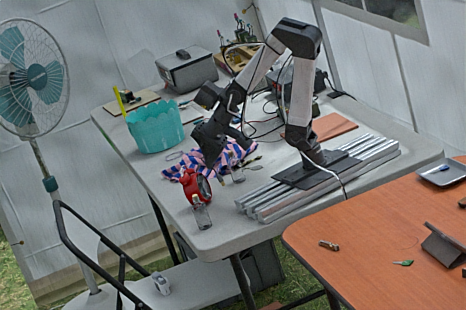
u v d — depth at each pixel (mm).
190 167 3529
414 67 3307
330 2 3777
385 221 2841
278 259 4383
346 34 3765
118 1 4542
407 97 3461
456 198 2838
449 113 3195
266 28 4694
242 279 3243
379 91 3684
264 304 4299
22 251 4796
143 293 3598
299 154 3443
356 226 2865
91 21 4540
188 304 3432
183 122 4050
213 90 3107
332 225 2914
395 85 3519
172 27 4649
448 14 2930
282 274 4404
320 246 2824
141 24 4606
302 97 3042
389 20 3342
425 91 3305
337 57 3954
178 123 3870
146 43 4640
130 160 3874
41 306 4889
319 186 3095
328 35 3948
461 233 2660
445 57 3066
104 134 4301
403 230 2765
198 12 4664
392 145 3180
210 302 3429
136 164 3817
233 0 4691
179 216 3282
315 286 4307
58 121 4286
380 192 3010
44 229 4792
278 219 3053
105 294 4644
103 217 4855
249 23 4450
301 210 3063
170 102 3935
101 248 4904
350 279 2619
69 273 4898
